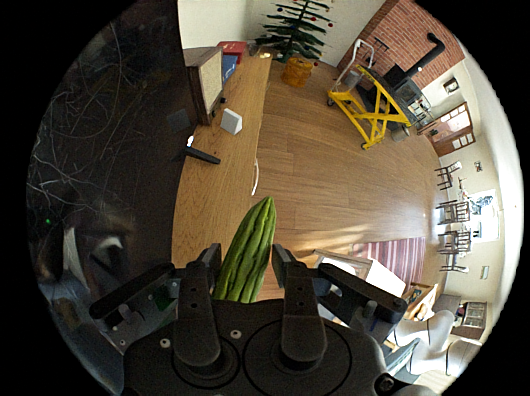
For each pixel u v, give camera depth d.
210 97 0.317
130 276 0.120
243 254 0.103
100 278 0.061
